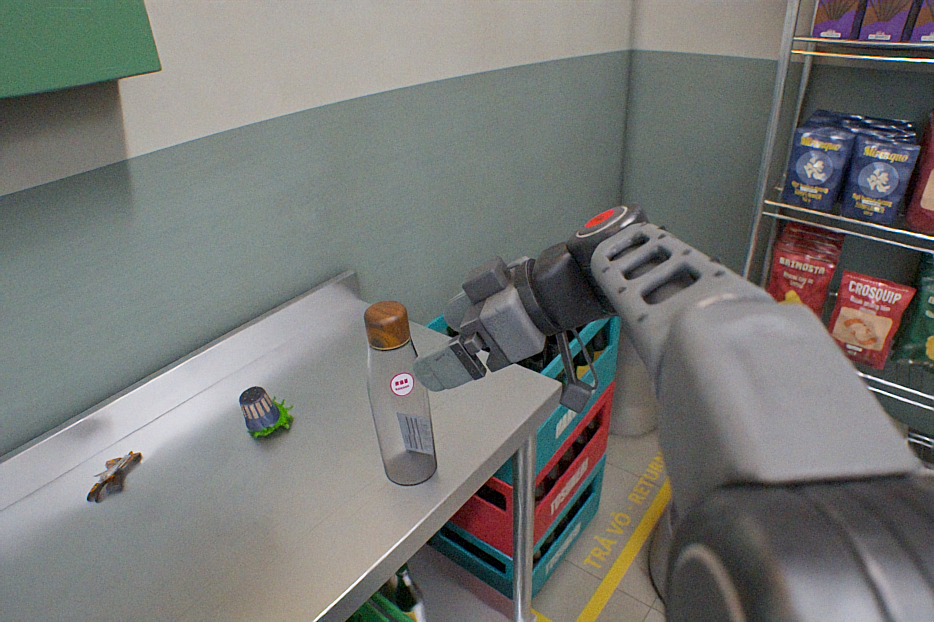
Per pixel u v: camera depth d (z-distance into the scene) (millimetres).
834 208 1442
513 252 1412
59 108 533
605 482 1668
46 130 530
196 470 634
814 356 180
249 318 835
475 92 1098
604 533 1504
